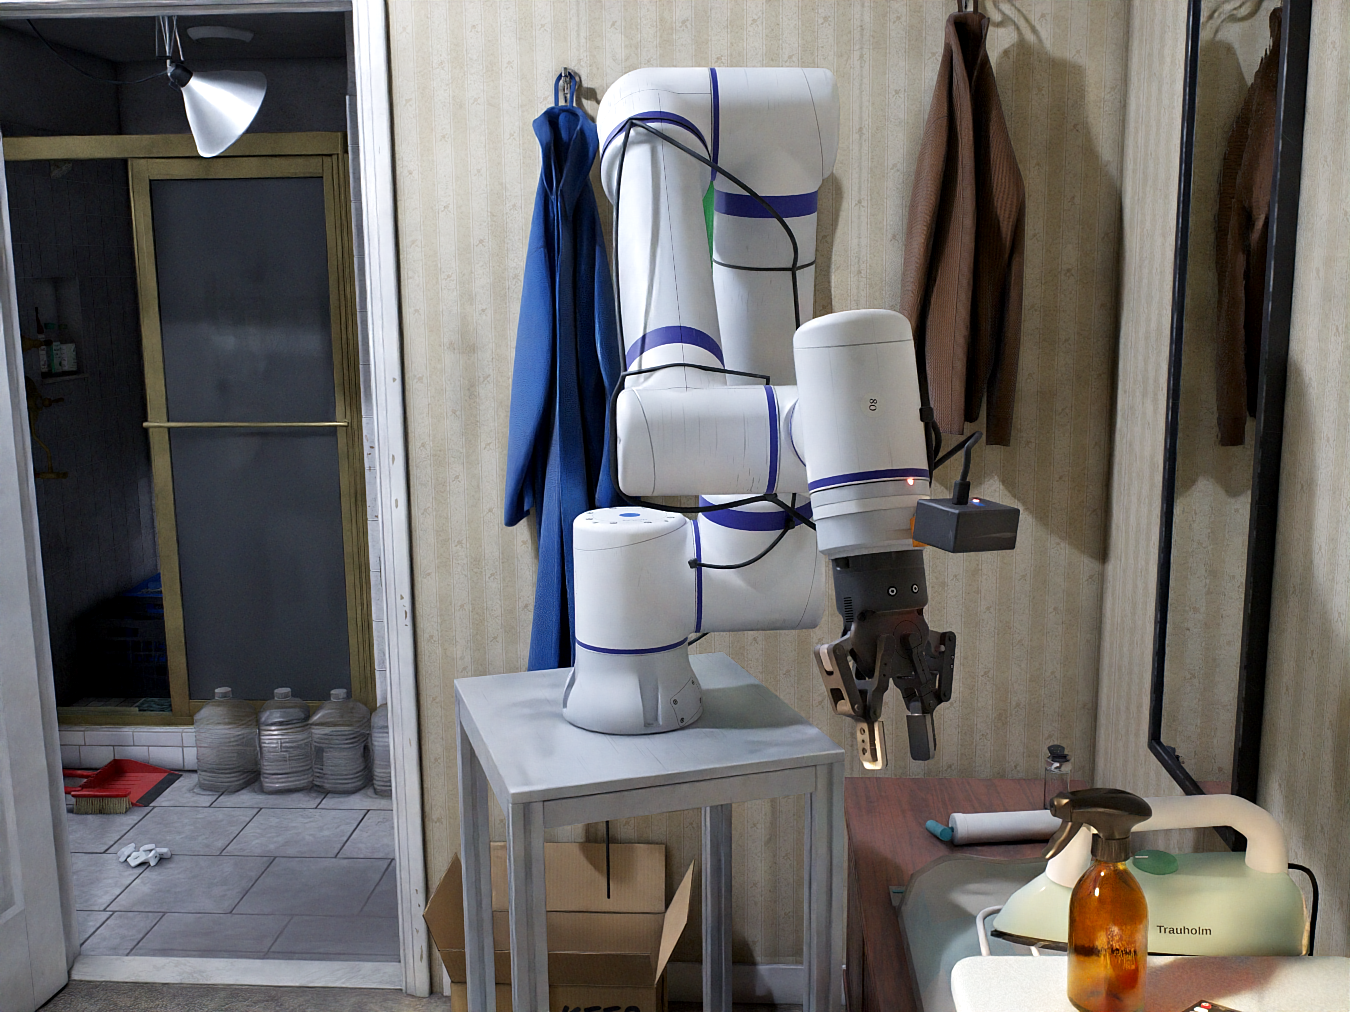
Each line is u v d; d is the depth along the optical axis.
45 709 2.796
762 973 2.728
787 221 1.608
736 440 1.166
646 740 1.762
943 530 0.979
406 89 2.470
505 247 2.510
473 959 2.080
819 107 1.560
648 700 1.796
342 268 3.799
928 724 1.081
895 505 1.048
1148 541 2.261
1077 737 2.612
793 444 1.160
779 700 1.919
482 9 2.436
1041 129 2.415
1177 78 2.103
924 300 2.414
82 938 3.035
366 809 3.758
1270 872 1.237
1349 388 1.491
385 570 2.628
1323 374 1.560
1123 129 2.406
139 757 4.064
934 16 2.392
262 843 3.535
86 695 4.573
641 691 1.791
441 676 2.669
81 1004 2.759
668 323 1.257
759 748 1.728
